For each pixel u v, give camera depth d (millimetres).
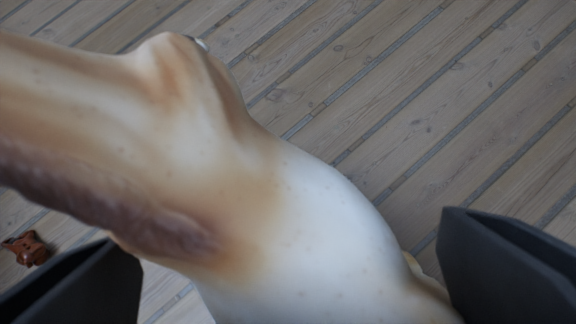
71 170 60
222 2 423
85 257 85
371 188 336
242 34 406
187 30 416
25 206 372
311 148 355
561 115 336
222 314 90
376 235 88
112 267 84
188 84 83
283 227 80
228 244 76
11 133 56
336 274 80
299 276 79
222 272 77
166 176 70
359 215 89
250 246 77
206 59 102
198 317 319
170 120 74
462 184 328
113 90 71
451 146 340
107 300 80
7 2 464
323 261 80
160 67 84
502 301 70
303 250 80
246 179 79
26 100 59
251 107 376
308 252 80
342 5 402
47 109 60
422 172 335
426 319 79
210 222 74
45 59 66
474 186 326
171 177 70
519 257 64
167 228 69
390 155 344
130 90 74
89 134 63
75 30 436
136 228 67
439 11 386
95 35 430
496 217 84
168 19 424
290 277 78
